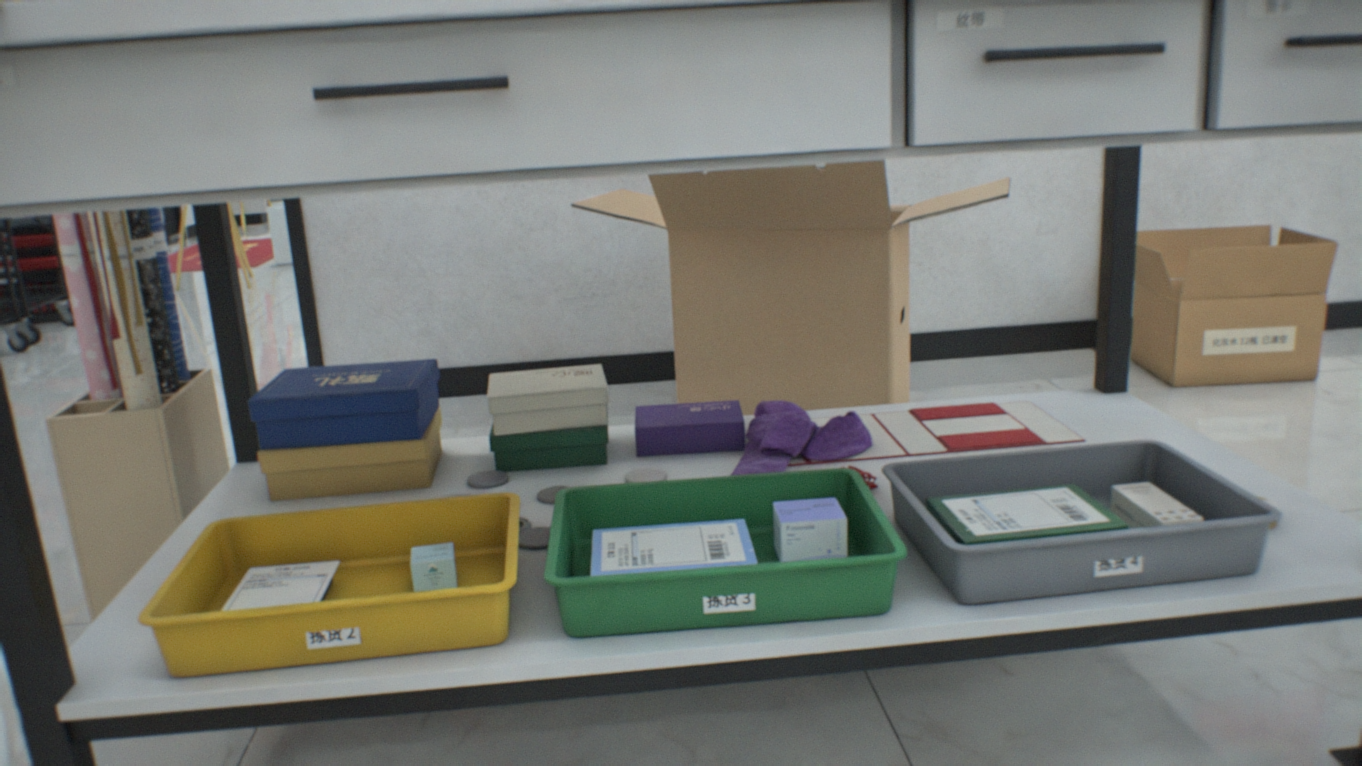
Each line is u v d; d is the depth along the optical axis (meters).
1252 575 1.097
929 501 1.215
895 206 2.297
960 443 1.519
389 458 1.460
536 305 2.800
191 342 3.706
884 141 0.909
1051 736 1.261
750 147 0.901
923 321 2.903
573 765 1.261
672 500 1.260
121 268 1.396
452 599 1.019
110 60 0.839
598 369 1.597
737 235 2.098
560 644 1.043
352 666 1.023
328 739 1.338
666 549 1.142
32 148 0.851
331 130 0.868
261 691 0.995
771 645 1.028
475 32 0.858
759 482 1.261
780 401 1.667
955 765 1.219
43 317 4.213
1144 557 1.071
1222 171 2.864
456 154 0.882
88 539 1.570
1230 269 2.463
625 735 1.314
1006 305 2.912
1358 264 2.970
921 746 1.258
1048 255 2.885
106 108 0.848
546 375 1.580
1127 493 1.213
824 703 1.357
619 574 1.027
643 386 2.839
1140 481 1.306
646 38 0.870
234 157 0.867
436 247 2.738
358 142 0.872
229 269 1.554
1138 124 0.924
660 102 0.885
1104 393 1.726
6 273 3.638
